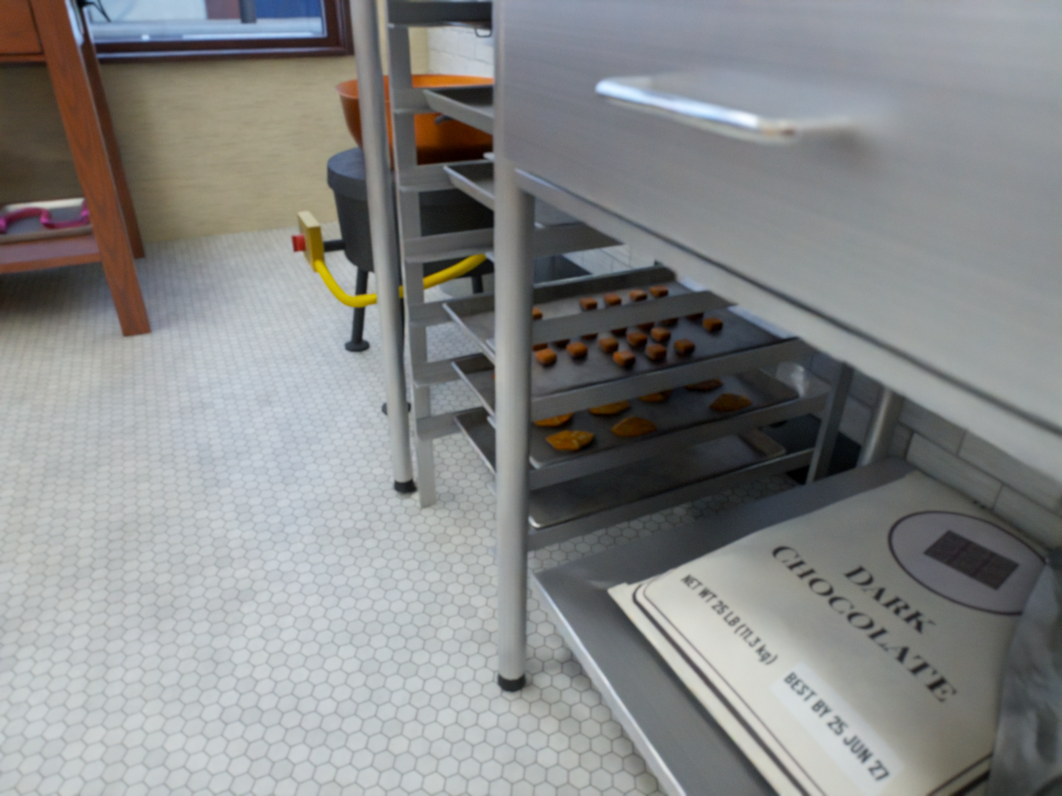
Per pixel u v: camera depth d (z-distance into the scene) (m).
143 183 2.571
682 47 0.378
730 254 0.377
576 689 1.007
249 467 1.453
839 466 1.320
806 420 1.372
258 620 1.108
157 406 1.655
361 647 1.066
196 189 2.652
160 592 1.156
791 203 0.333
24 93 2.312
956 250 0.266
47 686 0.999
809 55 0.307
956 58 0.251
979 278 0.260
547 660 1.049
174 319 2.075
